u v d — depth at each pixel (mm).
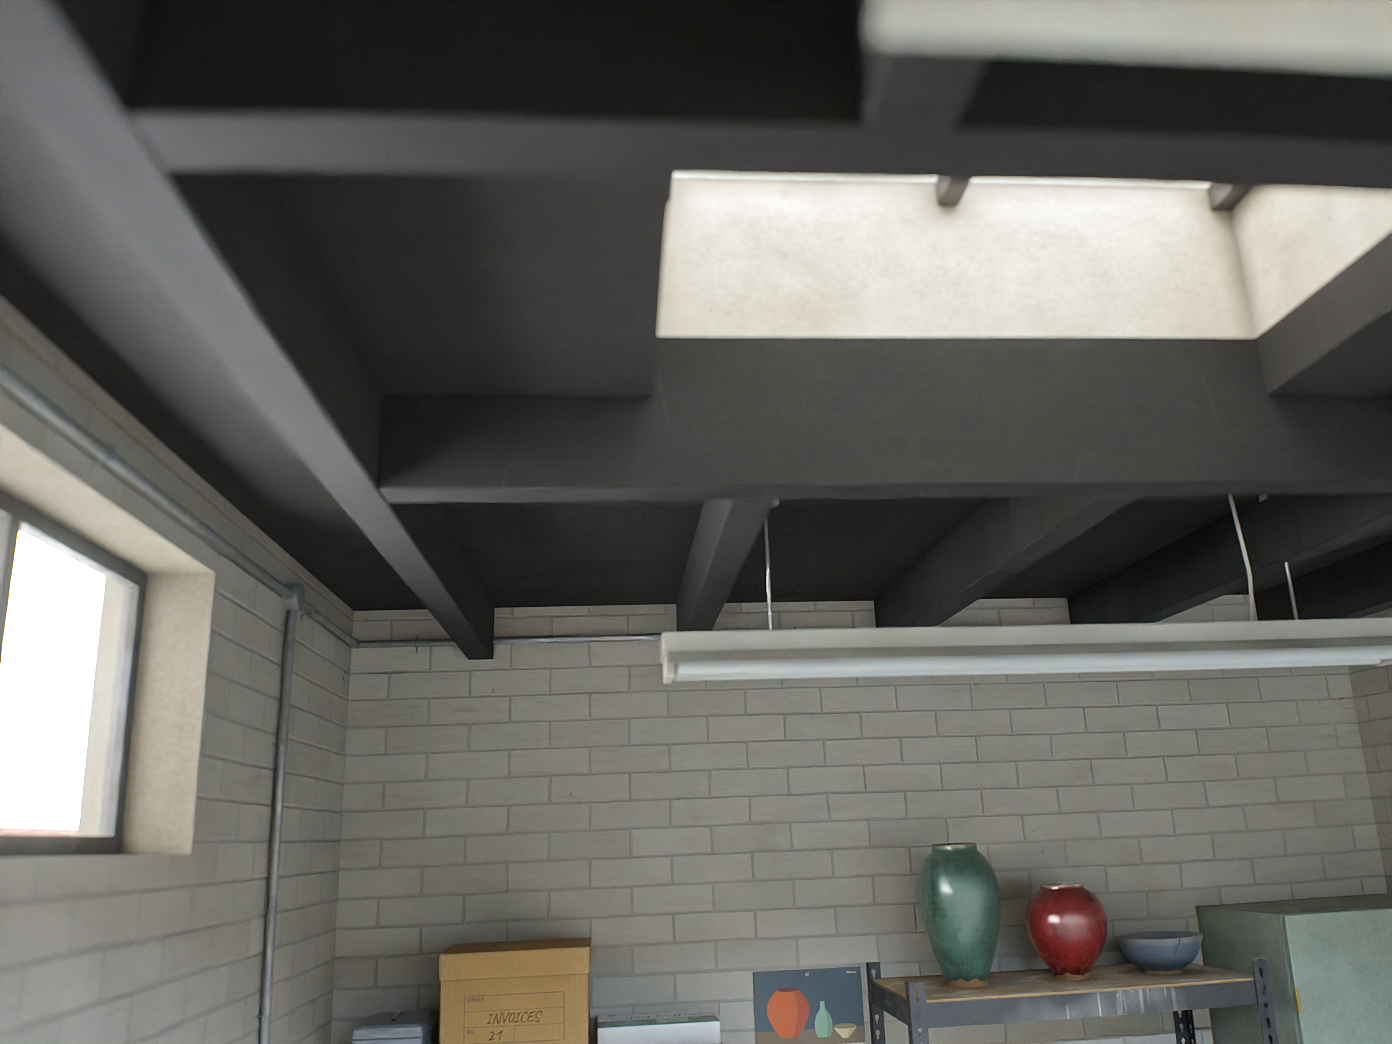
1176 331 1791
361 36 801
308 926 2635
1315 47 453
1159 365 1771
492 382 1611
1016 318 1772
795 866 3044
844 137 828
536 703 3104
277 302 1126
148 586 2021
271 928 2282
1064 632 2154
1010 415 1723
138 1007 1668
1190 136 843
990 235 1811
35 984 1369
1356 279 1548
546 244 1244
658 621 3201
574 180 1126
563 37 816
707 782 3086
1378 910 2713
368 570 2681
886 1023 2952
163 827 1908
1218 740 3253
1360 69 877
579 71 809
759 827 3064
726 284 1743
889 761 3148
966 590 2447
